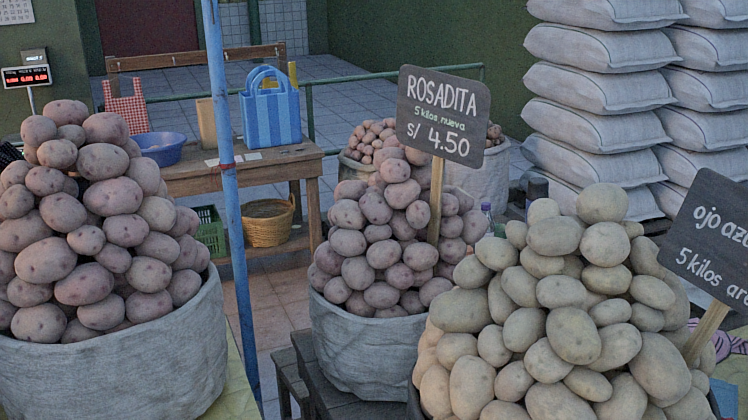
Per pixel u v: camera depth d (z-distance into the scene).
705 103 3.818
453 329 1.209
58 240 1.174
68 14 3.547
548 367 1.046
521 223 1.194
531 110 4.468
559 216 1.118
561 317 1.056
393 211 1.575
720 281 1.045
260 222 4.133
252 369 2.020
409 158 1.576
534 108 4.421
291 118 3.763
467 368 1.121
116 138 1.273
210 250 3.781
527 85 4.485
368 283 1.535
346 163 3.946
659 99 3.911
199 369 1.332
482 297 1.213
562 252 1.097
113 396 1.227
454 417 1.153
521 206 4.873
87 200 1.204
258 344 3.349
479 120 1.375
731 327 1.893
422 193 1.621
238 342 3.371
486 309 1.202
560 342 1.035
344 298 1.569
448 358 1.179
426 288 1.571
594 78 3.861
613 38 3.755
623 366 1.121
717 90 3.806
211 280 1.369
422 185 1.604
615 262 1.090
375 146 3.898
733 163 4.059
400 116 1.520
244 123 3.755
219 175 3.524
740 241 1.004
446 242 1.582
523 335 1.080
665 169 4.172
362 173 3.917
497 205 4.229
